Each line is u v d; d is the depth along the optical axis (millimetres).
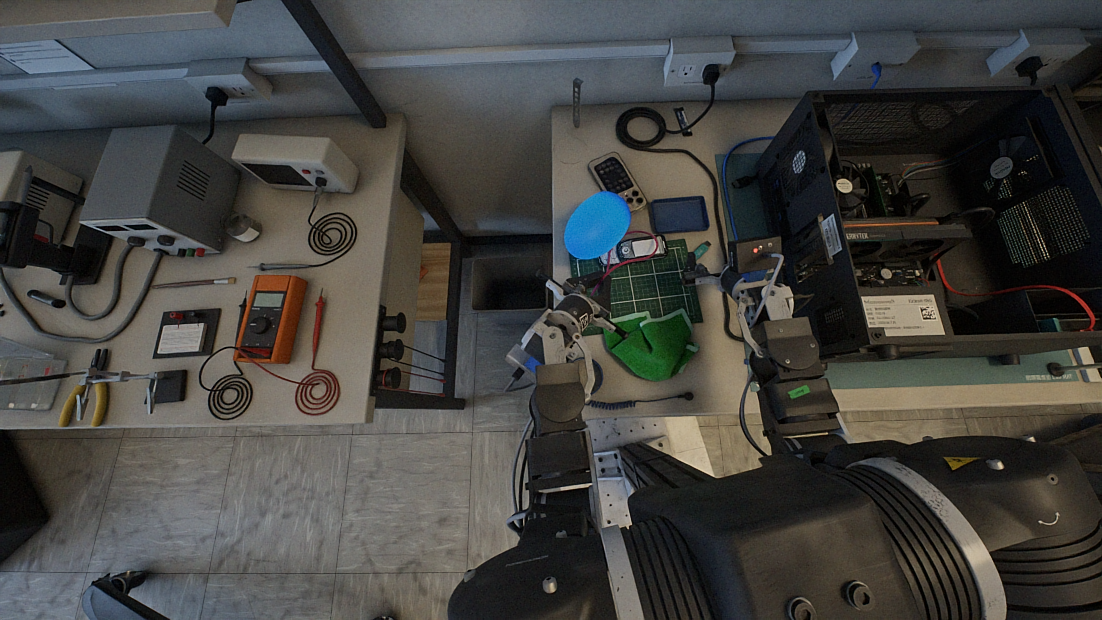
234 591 1263
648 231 786
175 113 867
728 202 792
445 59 740
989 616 197
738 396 690
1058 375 679
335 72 727
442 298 1367
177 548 1303
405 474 1355
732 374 701
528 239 1556
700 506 245
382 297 771
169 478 1368
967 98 649
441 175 1128
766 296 510
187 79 728
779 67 793
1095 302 563
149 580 1277
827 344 635
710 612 202
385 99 850
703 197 787
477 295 1271
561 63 774
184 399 712
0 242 665
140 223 660
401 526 1308
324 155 723
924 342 509
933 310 544
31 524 1284
